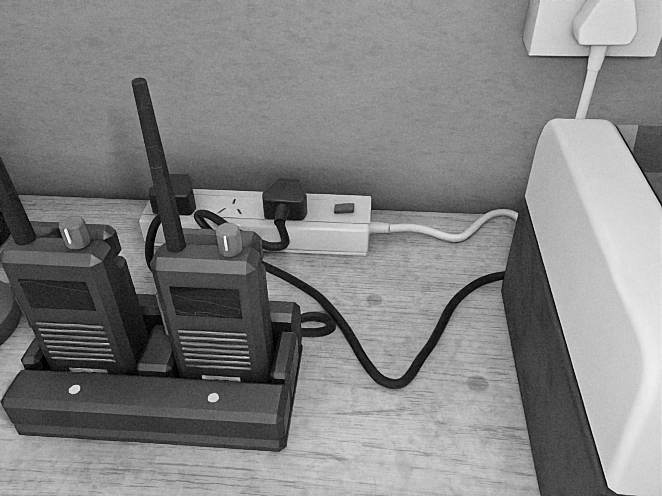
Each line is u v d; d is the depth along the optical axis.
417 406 0.396
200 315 0.340
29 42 0.506
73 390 0.364
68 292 0.338
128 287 0.369
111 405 0.357
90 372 0.383
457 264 0.504
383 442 0.375
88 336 0.360
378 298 0.474
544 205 0.358
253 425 0.352
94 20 0.489
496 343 0.437
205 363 0.368
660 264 0.251
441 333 0.438
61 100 0.537
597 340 0.265
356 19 0.469
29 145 0.570
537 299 0.360
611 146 0.325
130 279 0.371
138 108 0.274
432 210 0.575
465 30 0.467
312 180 0.565
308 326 0.452
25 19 0.494
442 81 0.494
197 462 0.367
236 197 0.535
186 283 0.326
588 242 0.281
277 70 0.500
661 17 0.419
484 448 0.372
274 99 0.517
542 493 0.334
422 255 0.514
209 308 0.336
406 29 0.470
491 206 0.566
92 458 0.370
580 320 0.287
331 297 0.476
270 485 0.355
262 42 0.487
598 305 0.265
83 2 0.480
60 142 0.564
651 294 0.237
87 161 0.575
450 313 0.453
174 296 0.332
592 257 0.275
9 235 0.542
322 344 0.438
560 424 0.308
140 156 0.566
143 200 0.583
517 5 0.452
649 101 0.490
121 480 0.359
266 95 0.515
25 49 0.510
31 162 0.582
